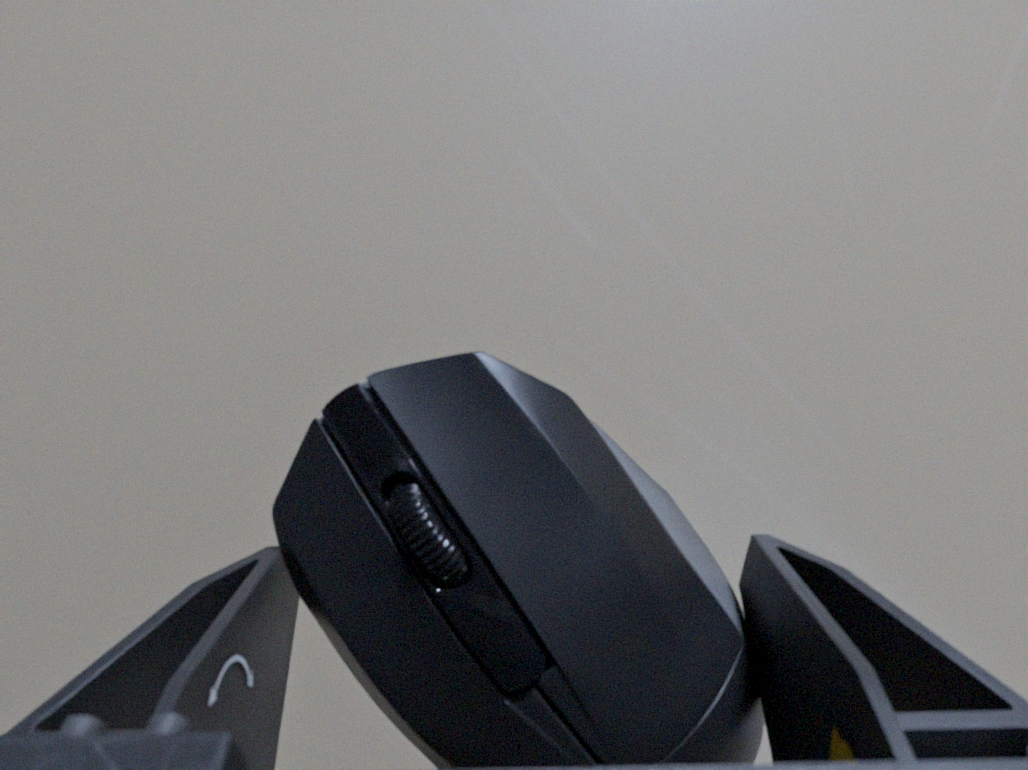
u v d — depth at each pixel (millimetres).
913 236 245
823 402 241
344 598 115
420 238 249
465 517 108
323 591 116
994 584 234
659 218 247
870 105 249
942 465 238
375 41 255
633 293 245
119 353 248
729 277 245
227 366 247
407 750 235
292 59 255
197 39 257
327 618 117
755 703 120
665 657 109
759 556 120
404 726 117
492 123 252
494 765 112
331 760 235
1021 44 249
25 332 250
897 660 106
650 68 252
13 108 256
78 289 250
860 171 247
